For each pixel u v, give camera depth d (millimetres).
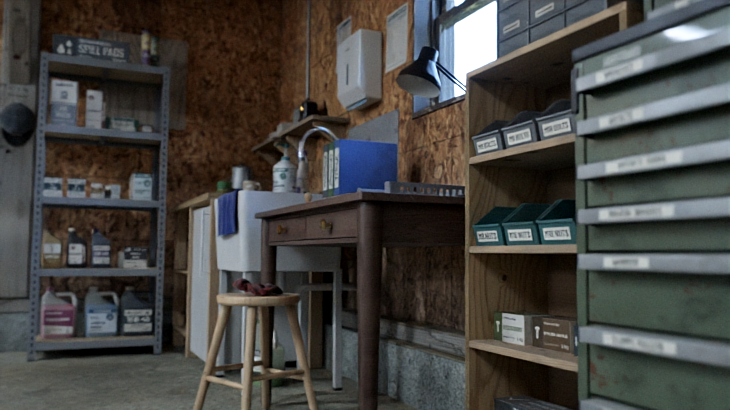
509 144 1655
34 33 4128
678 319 942
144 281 4372
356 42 3235
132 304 3952
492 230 1698
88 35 4317
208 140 4606
